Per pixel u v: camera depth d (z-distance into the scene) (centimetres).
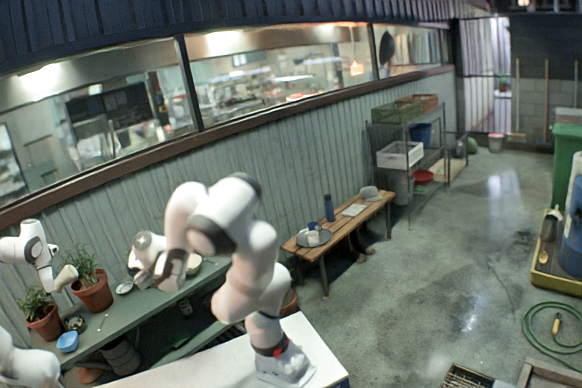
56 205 131.9
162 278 86.2
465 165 437.4
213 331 157.9
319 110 256.3
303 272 272.5
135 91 409.8
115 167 149.7
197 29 170.7
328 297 240.6
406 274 248.2
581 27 312.2
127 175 157.8
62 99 739.2
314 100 247.7
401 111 271.5
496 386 69.8
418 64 517.9
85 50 130.7
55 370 66.9
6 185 643.5
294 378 92.4
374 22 296.3
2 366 57.2
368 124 300.6
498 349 161.3
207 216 62.2
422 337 186.4
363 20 282.8
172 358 142.1
